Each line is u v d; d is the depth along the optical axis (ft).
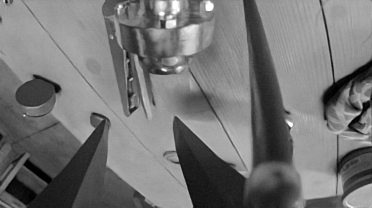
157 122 1.014
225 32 0.645
